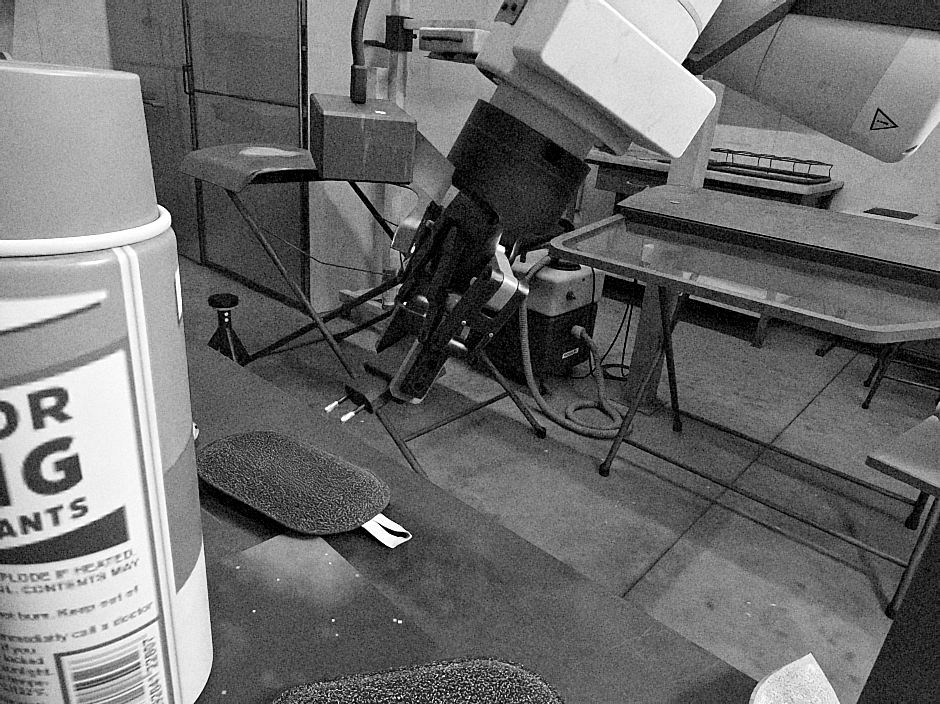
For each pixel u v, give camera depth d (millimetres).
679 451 2338
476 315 338
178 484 233
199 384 547
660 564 1752
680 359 3194
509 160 334
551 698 276
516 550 387
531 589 357
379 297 3321
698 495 2083
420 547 381
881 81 333
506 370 2870
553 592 357
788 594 1689
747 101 3824
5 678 224
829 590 1718
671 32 312
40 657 219
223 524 384
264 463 411
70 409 191
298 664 295
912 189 3397
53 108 168
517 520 1874
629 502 2010
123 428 204
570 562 1726
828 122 369
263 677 287
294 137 3038
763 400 2826
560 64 285
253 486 393
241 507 400
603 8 279
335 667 296
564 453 2250
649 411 2602
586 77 292
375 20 3008
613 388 2797
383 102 349
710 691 306
